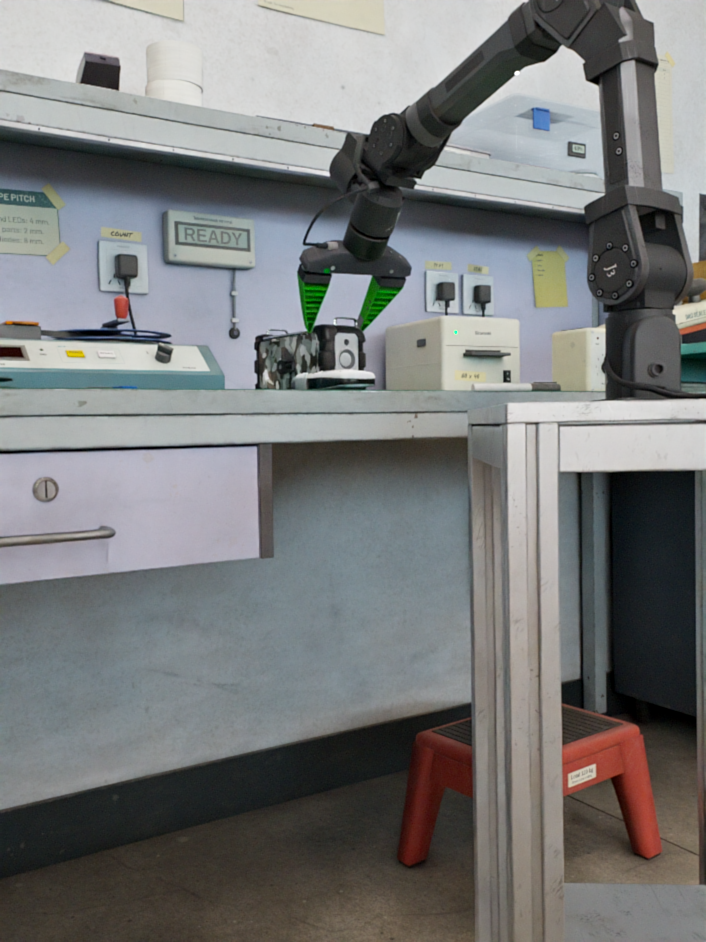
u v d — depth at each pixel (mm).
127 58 1682
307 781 1907
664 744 2182
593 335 1663
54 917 1465
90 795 1668
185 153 1448
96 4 1650
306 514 1903
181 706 1768
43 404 900
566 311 2204
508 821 749
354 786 1957
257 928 1417
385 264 1241
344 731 1956
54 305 1569
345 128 1929
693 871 1575
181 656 1766
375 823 1775
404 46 2003
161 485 973
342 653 1959
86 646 1668
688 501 2150
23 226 1539
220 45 1777
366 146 1178
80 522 929
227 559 1016
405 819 1607
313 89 1887
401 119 1106
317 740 1917
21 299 1541
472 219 2045
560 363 1717
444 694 2108
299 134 1550
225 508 1013
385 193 1161
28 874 1607
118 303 1299
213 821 1799
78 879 1584
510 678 719
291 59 1858
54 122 1339
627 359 847
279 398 1037
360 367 1307
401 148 1108
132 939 1396
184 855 1661
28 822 1612
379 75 1971
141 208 1645
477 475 1048
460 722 1644
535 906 733
